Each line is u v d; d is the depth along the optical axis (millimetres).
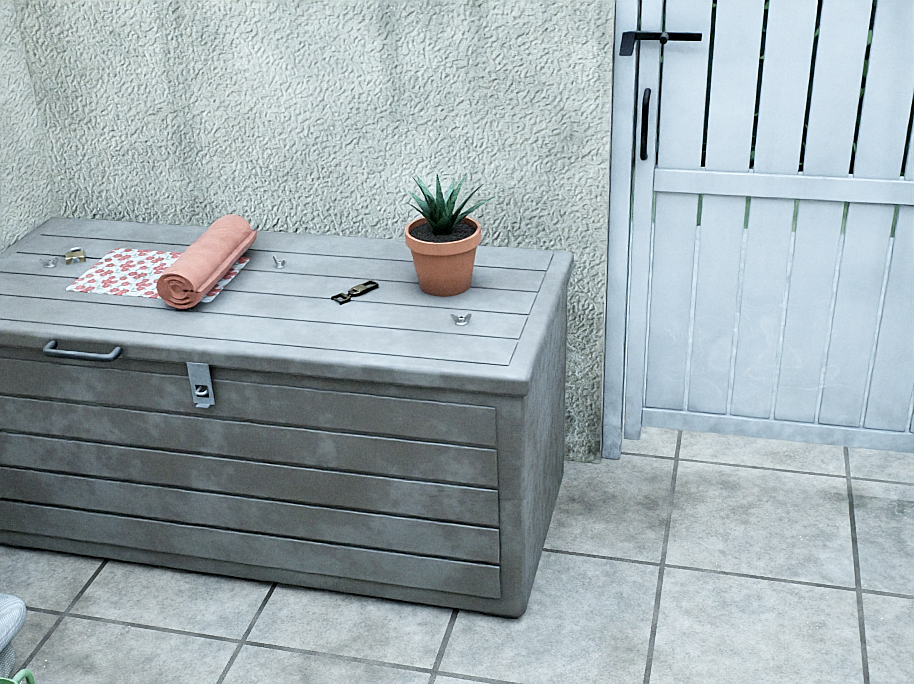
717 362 2589
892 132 2248
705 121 4375
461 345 2071
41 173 2690
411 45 2357
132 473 2323
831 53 2203
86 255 2488
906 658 2164
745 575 2388
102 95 2592
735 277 2477
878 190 2302
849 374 2524
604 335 2600
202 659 2232
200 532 2358
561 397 2513
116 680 2192
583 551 2473
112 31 2508
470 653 2220
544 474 2361
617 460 2765
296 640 2269
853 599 2309
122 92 2576
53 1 2507
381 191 2538
